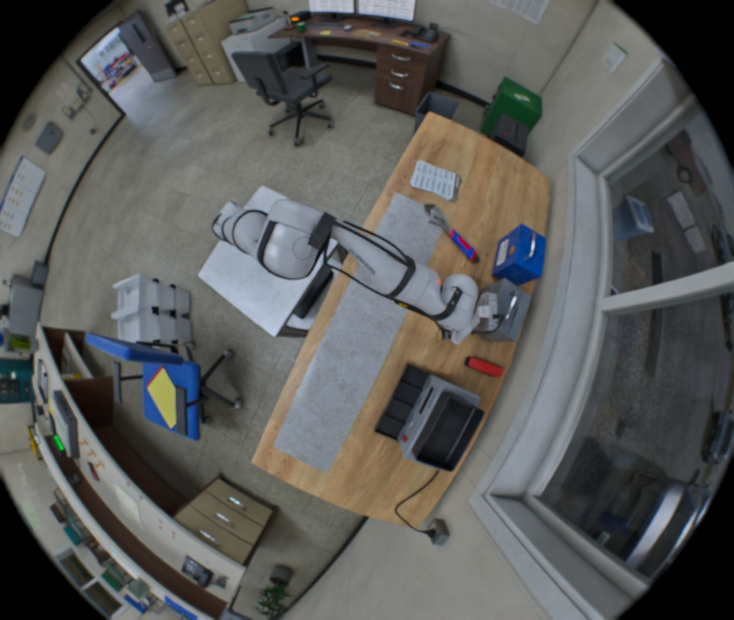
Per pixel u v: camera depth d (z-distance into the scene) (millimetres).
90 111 1182
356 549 1159
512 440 635
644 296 408
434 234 897
